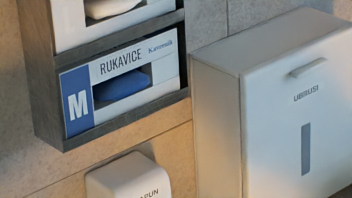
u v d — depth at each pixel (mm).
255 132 1657
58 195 1604
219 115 1683
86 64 1459
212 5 1693
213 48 1699
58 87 1445
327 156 1811
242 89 1612
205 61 1662
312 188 1818
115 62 1494
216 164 1738
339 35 1724
